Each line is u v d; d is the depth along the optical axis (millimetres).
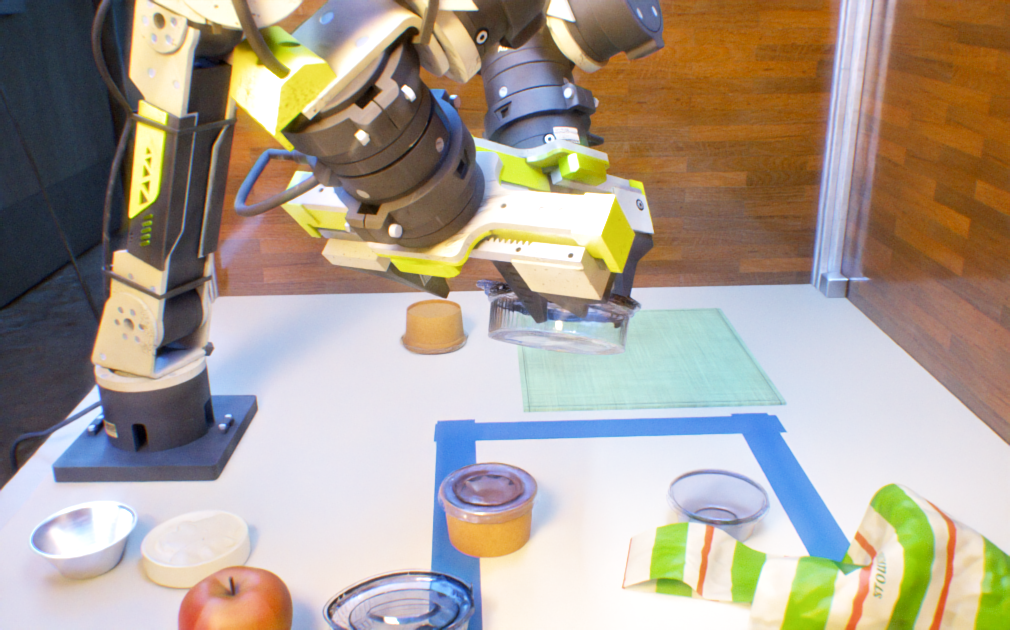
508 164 533
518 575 684
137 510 768
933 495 785
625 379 998
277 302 1240
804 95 1211
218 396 935
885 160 1120
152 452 828
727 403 943
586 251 418
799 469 826
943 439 877
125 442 826
